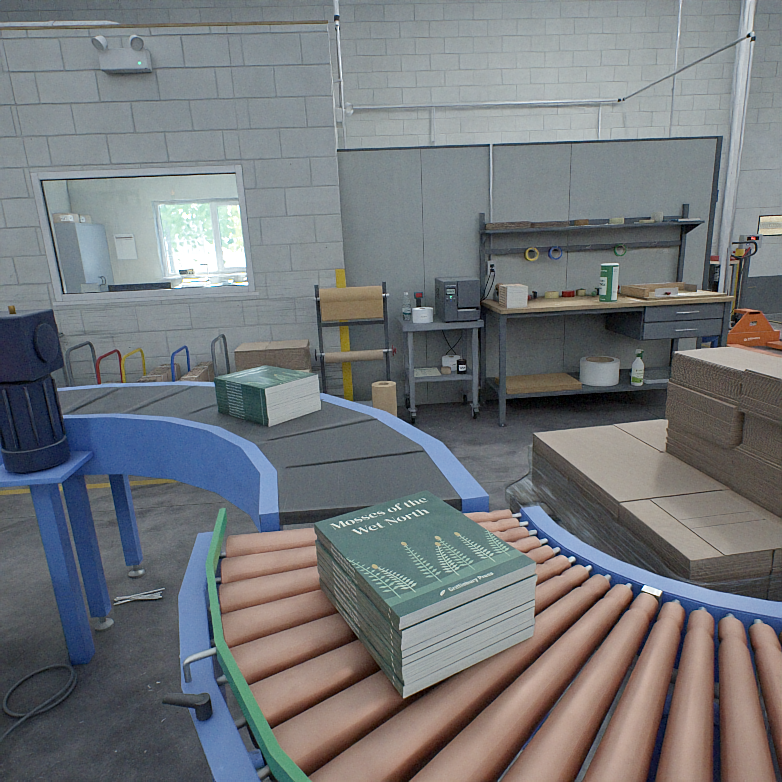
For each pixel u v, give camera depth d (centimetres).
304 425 172.6
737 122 651.3
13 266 416.9
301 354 400.7
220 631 77.5
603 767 60.4
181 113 399.2
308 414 183.5
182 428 179.3
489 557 78.4
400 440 156.0
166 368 422.9
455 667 73.5
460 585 72.4
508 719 67.0
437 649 71.2
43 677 196.3
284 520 117.9
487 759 62.7
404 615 67.1
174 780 156.1
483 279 466.1
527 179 453.8
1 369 165.7
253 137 407.0
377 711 70.5
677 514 198.7
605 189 460.8
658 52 796.6
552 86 797.1
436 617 69.7
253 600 93.9
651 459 246.6
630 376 472.1
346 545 83.3
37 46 381.6
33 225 410.7
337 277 437.4
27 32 379.4
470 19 766.7
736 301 673.3
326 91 402.9
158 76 392.0
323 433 164.6
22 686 192.7
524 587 76.8
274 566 102.6
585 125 814.4
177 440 182.4
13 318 162.3
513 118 804.1
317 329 447.2
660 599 89.4
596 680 71.9
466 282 412.9
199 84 395.3
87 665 201.1
